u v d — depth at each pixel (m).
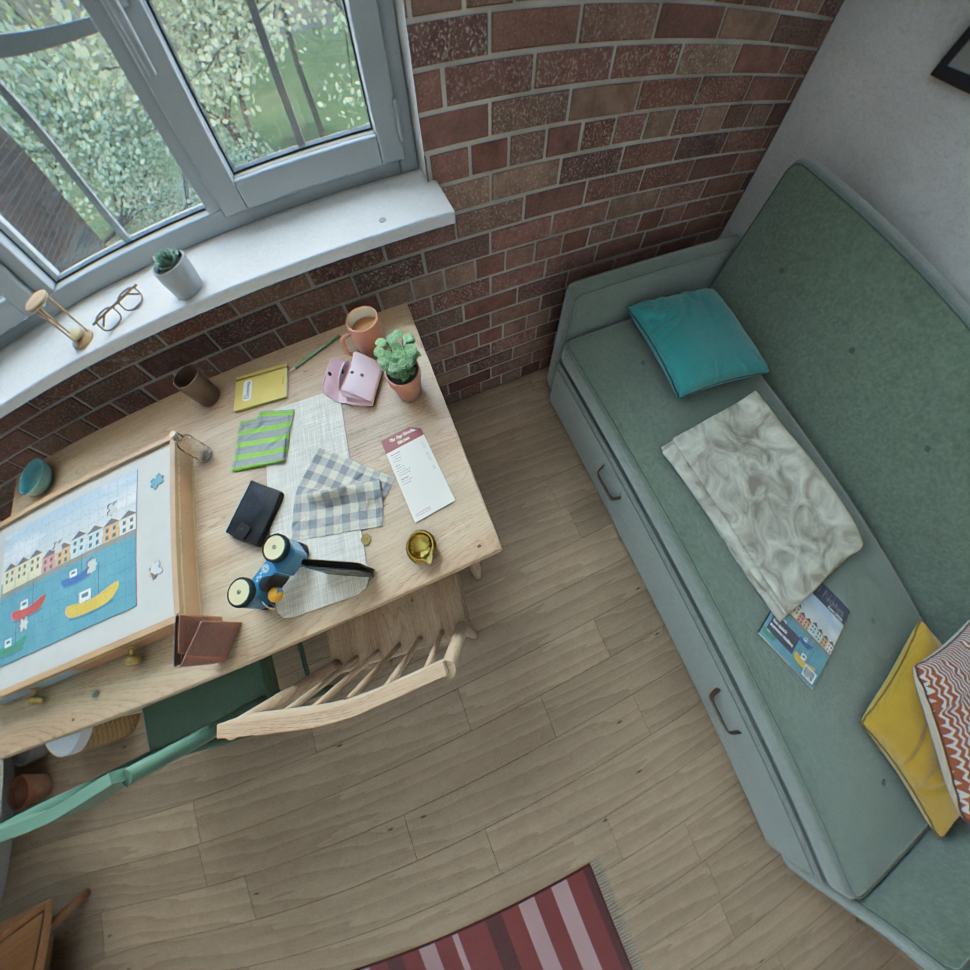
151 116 0.514
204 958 0.860
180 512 0.648
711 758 1.115
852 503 1.009
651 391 1.150
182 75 0.498
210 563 0.652
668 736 1.146
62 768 1.055
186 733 0.772
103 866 0.938
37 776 0.989
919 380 0.772
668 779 1.096
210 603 0.623
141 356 0.820
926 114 0.643
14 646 0.532
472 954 0.910
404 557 0.657
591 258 1.232
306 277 0.873
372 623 0.877
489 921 0.948
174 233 0.695
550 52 0.658
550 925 0.941
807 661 0.826
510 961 0.901
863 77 0.728
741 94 0.868
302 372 0.823
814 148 0.935
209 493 0.708
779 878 0.956
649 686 1.209
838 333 0.935
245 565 0.651
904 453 0.852
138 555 0.610
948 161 0.642
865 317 0.854
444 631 0.870
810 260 0.943
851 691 0.798
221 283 0.681
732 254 1.187
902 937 0.528
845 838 0.675
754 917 0.915
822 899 0.912
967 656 0.624
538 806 1.078
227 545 0.666
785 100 0.926
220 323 0.864
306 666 1.059
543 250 1.117
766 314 1.131
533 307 1.332
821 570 0.893
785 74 0.847
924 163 0.690
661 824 1.046
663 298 1.163
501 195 0.902
